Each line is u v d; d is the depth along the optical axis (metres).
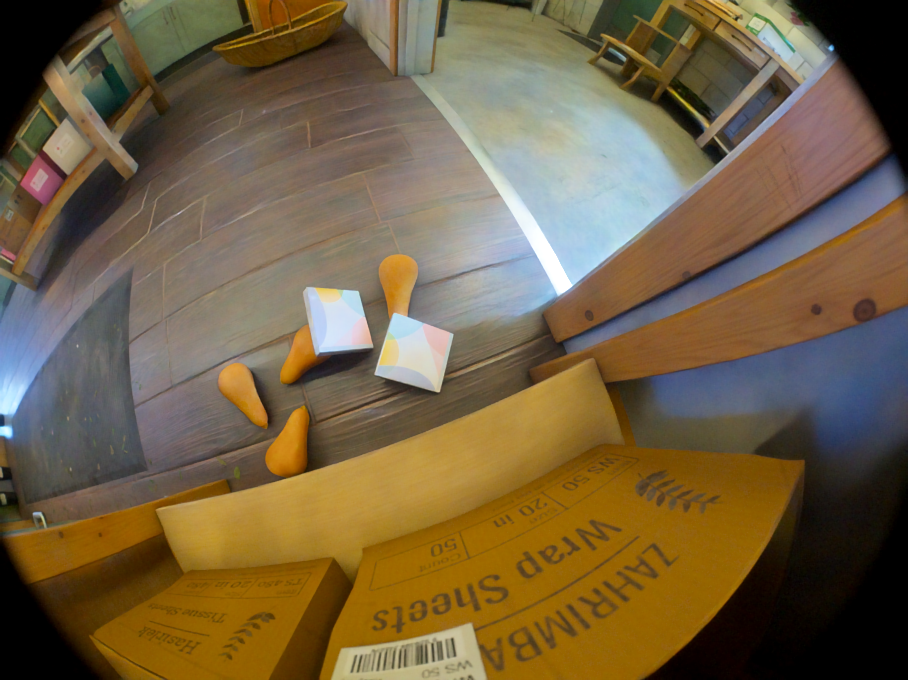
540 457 0.255
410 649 0.077
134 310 0.396
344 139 0.556
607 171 0.641
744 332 0.110
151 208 0.457
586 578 0.093
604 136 0.699
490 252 0.518
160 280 0.423
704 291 0.195
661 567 0.072
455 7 1.108
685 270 0.199
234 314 0.434
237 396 0.357
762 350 0.098
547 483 0.228
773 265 0.112
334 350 0.381
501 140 0.608
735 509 0.070
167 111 0.575
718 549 0.058
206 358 0.408
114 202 0.442
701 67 0.685
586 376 0.279
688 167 0.782
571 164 0.621
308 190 0.513
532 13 1.364
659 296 0.255
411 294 0.481
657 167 0.712
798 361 0.103
